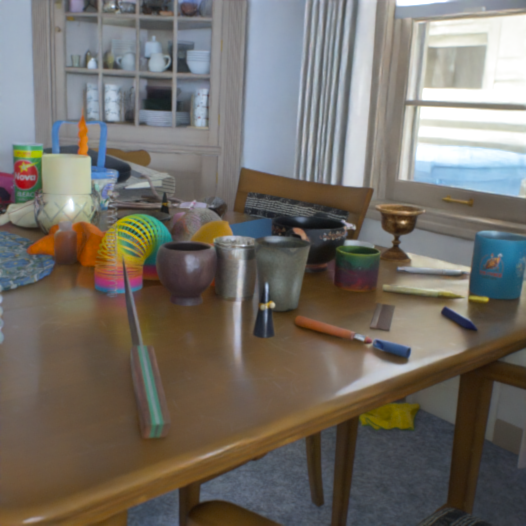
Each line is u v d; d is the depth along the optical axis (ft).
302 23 8.786
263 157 9.717
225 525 1.958
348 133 7.750
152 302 3.297
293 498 6.020
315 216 4.401
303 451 6.847
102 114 10.103
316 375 2.513
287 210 5.845
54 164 4.413
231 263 3.317
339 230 3.959
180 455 1.903
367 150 8.119
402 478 6.441
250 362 2.604
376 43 7.820
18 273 3.634
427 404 7.867
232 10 9.512
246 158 10.026
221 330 2.949
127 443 1.949
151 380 2.101
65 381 2.344
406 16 7.576
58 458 1.850
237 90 9.753
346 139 7.766
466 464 3.966
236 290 3.359
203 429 2.056
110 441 1.955
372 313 3.310
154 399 2.011
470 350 2.876
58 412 2.115
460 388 3.919
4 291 3.348
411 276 4.089
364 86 7.738
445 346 2.899
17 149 5.049
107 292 3.423
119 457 1.872
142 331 2.883
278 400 2.284
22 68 9.999
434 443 7.154
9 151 10.147
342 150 7.972
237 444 2.013
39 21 9.826
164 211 5.480
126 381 2.371
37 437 1.956
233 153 9.989
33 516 1.613
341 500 5.254
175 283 3.193
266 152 9.652
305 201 5.781
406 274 4.132
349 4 7.551
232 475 6.339
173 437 1.998
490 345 2.965
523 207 6.902
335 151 7.936
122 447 1.926
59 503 1.656
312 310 3.306
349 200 5.364
